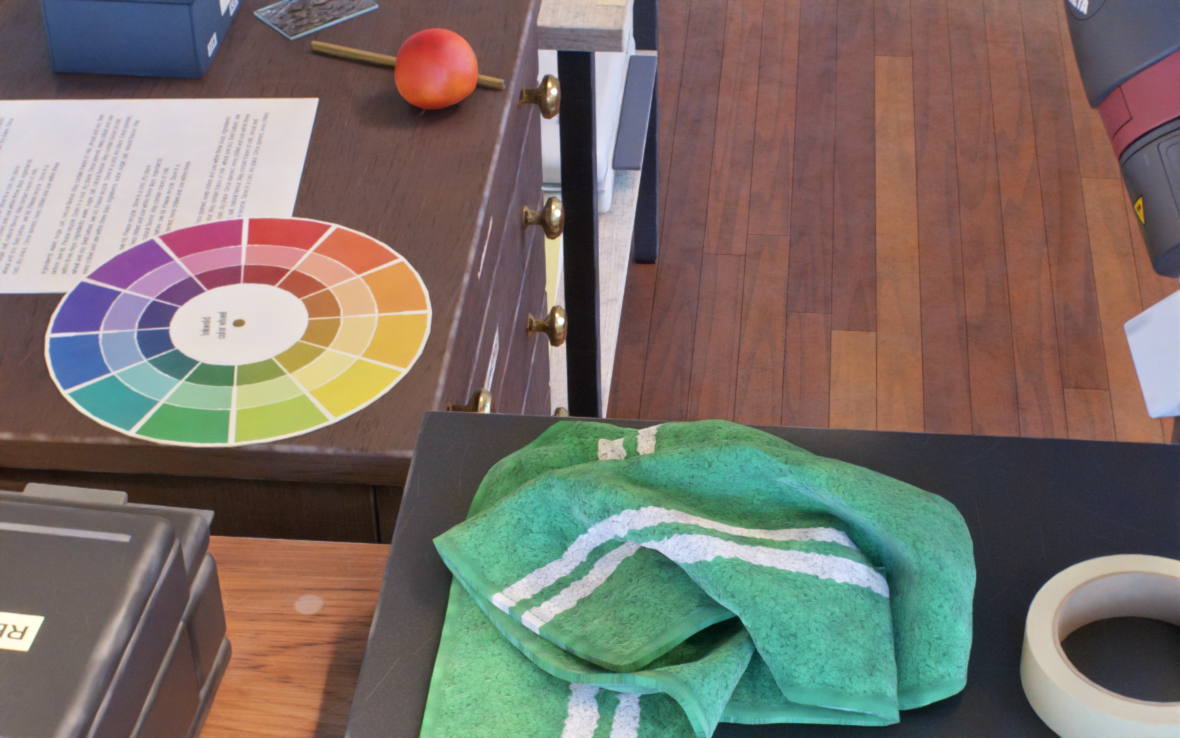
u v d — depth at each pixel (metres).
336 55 1.608
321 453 1.271
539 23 1.894
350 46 1.621
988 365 2.825
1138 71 0.977
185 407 1.296
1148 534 1.015
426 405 1.299
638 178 2.570
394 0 1.674
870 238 3.043
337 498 1.307
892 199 3.117
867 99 3.324
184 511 1.045
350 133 1.529
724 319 2.900
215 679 1.078
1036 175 3.165
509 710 0.926
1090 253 3.016
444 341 1.347
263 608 1.139
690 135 3.246
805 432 1.072
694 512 0.964
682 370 2.818
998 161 3.193
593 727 0.918
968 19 3.512
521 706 0.927
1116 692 0.939
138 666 0.963
